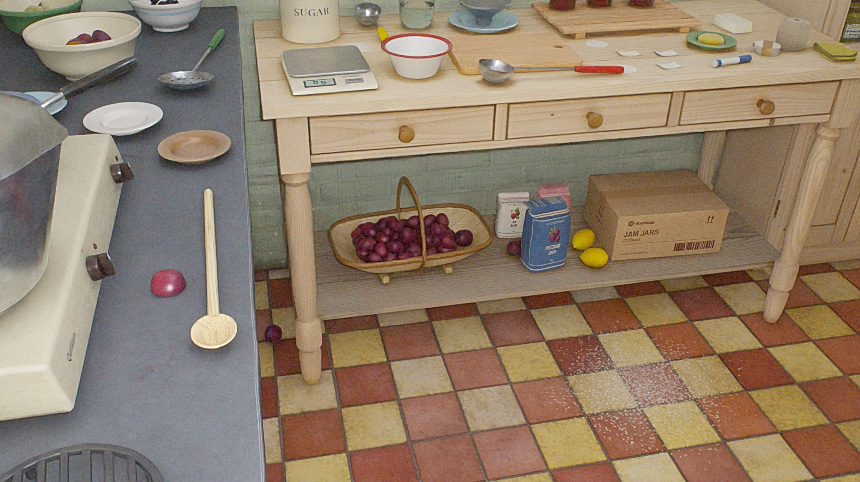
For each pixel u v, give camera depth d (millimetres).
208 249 1099
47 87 1628
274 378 2164
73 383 852
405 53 1882
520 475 1899
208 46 1807
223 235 1162
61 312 876
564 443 1984
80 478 779
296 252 1904
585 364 2238
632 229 2291
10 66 1725
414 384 2155
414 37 1882
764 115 1990
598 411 2082
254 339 964
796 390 2164
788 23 2004
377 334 2333
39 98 1534
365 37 2063
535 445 1977
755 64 1946
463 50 1926
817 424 2058
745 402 2120
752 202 2611
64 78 1672
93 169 1155
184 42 1881
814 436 2021
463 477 1887
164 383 895
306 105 1681
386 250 2199
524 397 2121
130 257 1108
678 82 1851
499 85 1795
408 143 1813
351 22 2169
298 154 1763
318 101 1696
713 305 2485
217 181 1301
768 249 2410
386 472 1895
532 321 2399
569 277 2264
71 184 1115
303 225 1865
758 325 2403
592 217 2470
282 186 2363
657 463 1935
